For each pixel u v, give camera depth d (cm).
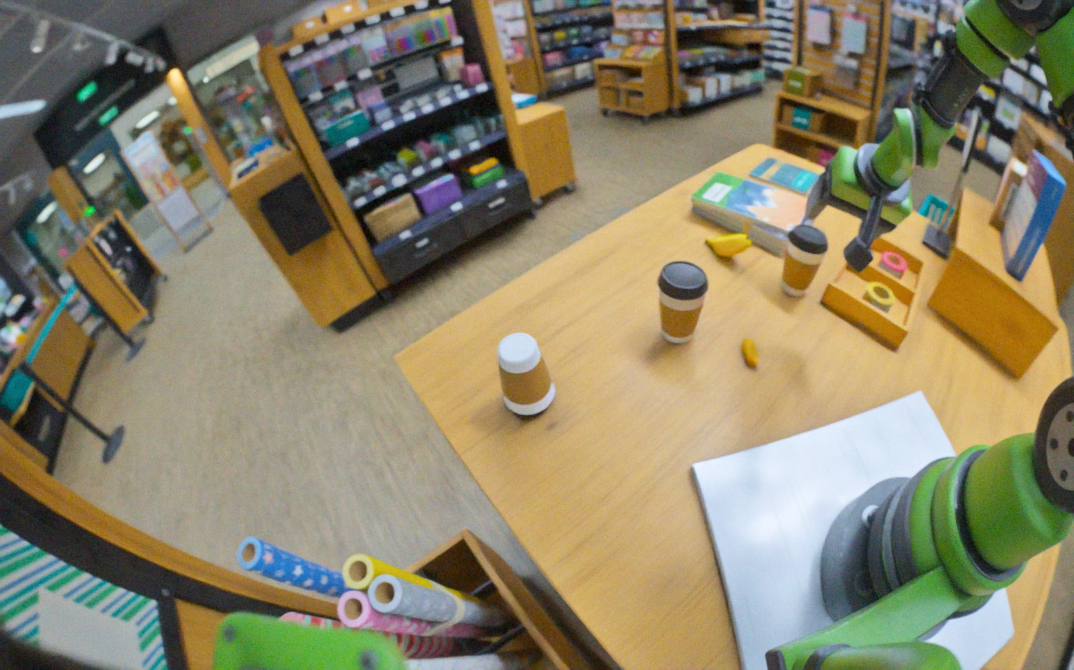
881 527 22.0
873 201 26.2
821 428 37.1
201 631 27.8
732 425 42.0
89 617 14.5
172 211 370.9
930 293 45.0
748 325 50.7
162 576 27.3
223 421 169.8
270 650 6.6
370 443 143.3
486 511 117.3
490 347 58.4
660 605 31.6
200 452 159.0
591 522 38.8
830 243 57.9
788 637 24.8
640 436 44.1
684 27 242.0
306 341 195.3
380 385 162.1
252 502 134.4
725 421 42.5
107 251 253.0
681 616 30.3
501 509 41.9
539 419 48.6
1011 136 151.8
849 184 28.0
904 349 40.7
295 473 140.4
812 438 36.8
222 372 197.8
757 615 27.3
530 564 103.7
